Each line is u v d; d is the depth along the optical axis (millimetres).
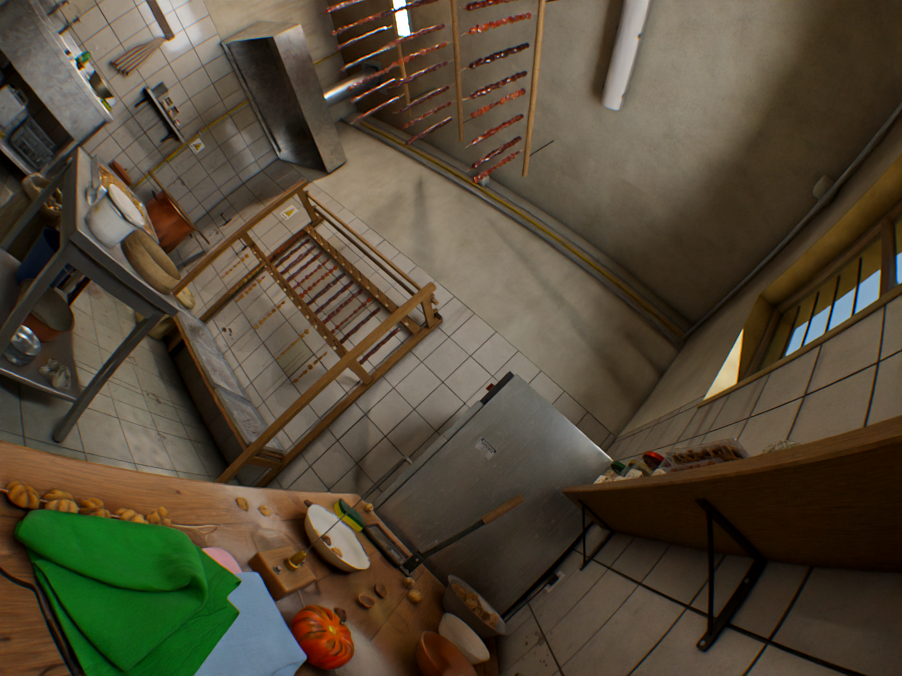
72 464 232
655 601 527
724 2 765
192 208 2897
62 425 850
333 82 3041
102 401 1282
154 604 193
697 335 2073
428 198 2876
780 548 315
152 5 1257
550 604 906
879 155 612
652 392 2144
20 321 560
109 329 1723
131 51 1406
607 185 2084
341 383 2312
